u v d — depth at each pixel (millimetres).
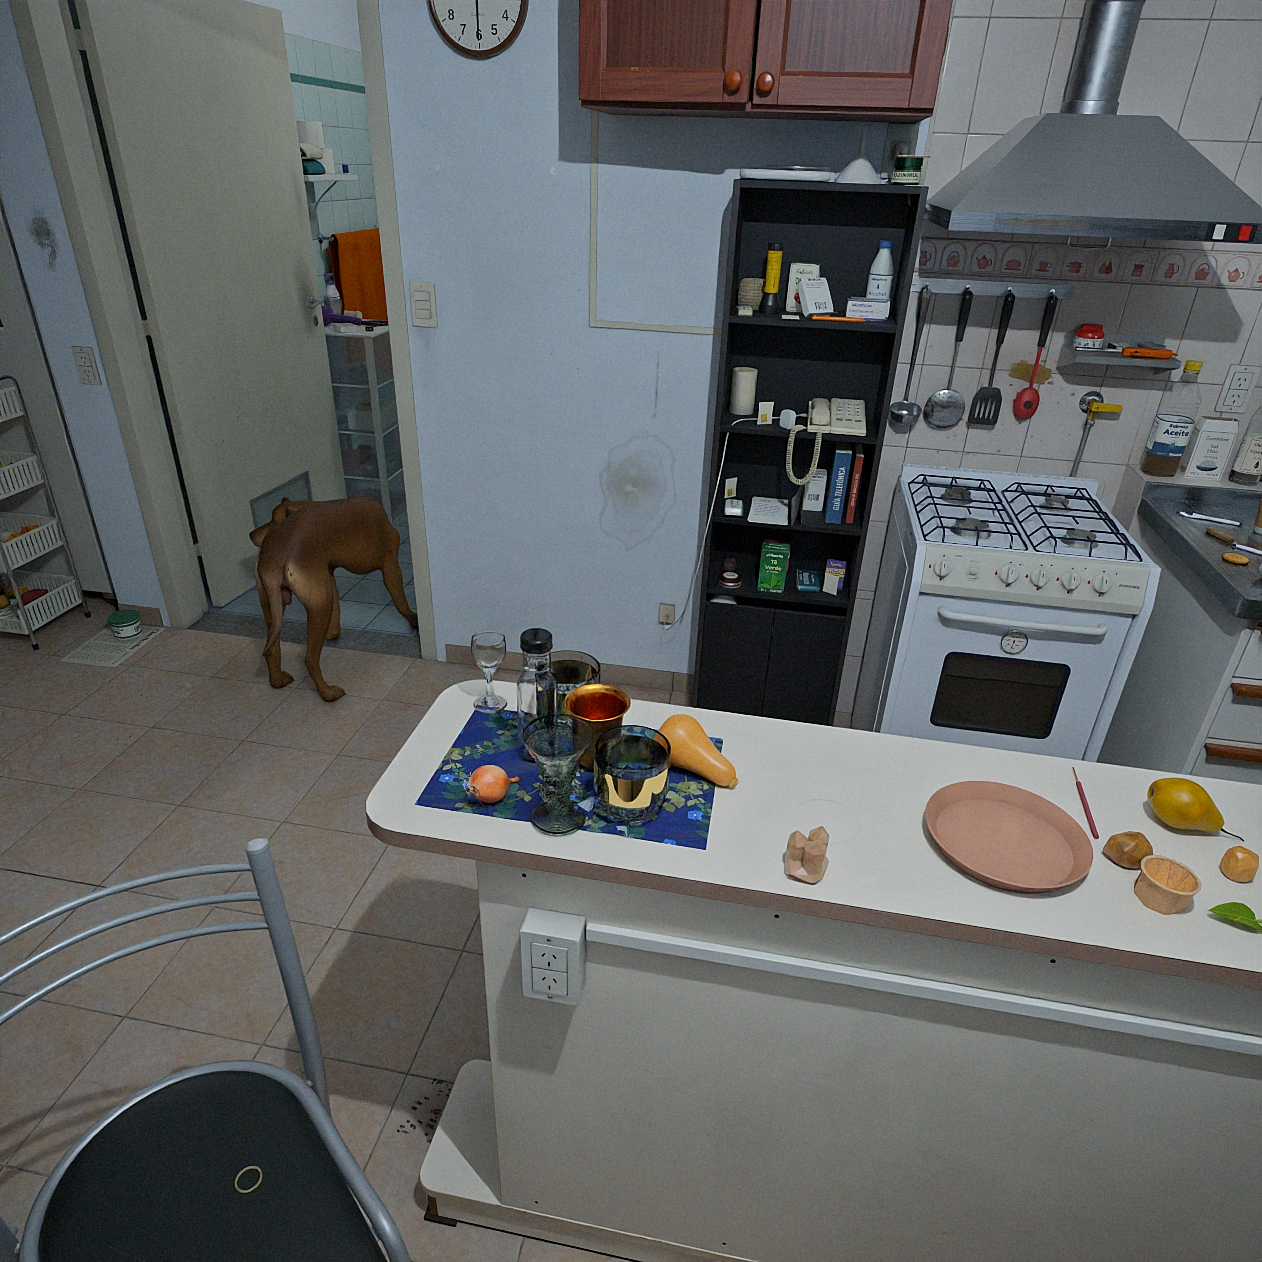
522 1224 1424
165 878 1051
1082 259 2132
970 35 1965
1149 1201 1101
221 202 3047
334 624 3140
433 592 2949
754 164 2167
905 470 2346
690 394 2469
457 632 3009
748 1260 1339
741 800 1079
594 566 2787
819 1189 1220
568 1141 1278
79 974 1031
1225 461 2205
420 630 3025
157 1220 1026
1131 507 2274
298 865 2180
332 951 1949
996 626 1990
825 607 2698
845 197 2158
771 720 1237
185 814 2333
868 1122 1130
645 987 1086
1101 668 1991
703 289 2329
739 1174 1238
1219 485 2194
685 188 2221
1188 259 2091
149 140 2711
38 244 2618
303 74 3729
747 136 2141
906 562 2069
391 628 3282
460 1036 1771
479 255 2394
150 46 2662
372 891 2111
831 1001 1036
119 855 2191
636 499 2651
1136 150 1747
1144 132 1768
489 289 2433
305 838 2266
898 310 2103
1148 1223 1122
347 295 4126
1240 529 2037
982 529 1991
